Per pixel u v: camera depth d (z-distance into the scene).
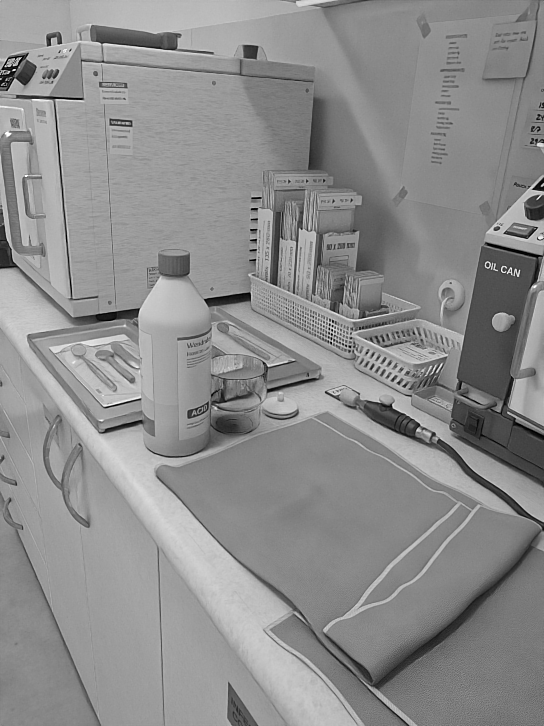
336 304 1.074
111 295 1.134
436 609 0.494
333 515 0.635
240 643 0.492
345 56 1.198
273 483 0.683
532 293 0.599
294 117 1.223
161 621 0.720
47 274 1.178
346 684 0.450
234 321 1.170
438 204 1.076
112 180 1.057
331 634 0.479
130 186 1.080
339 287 1.083
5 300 1.259
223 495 0.658
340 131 1.250
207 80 1.091
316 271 1.104
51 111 0.963
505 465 0.753
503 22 0.910
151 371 0.689
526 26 0.880
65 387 0.866
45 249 1.154
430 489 0.689
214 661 0.597
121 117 1.028
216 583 0.542
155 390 0.697
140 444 0.755
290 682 0.452
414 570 0.556
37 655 1.480
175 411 0.703
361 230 1.254
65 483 0.889
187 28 1.695
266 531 0.603
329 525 0.620
